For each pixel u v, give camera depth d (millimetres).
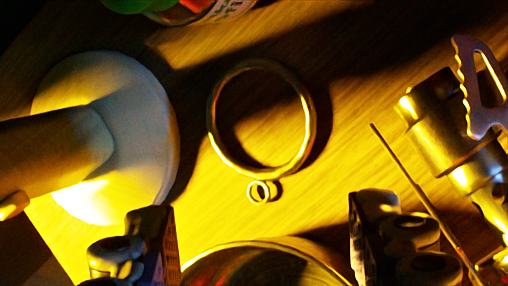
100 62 363
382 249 227
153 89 357
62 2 377
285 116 341
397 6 316
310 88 335
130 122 355
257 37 341
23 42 389
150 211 258
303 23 332
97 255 234
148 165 358
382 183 328
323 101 333
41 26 384
